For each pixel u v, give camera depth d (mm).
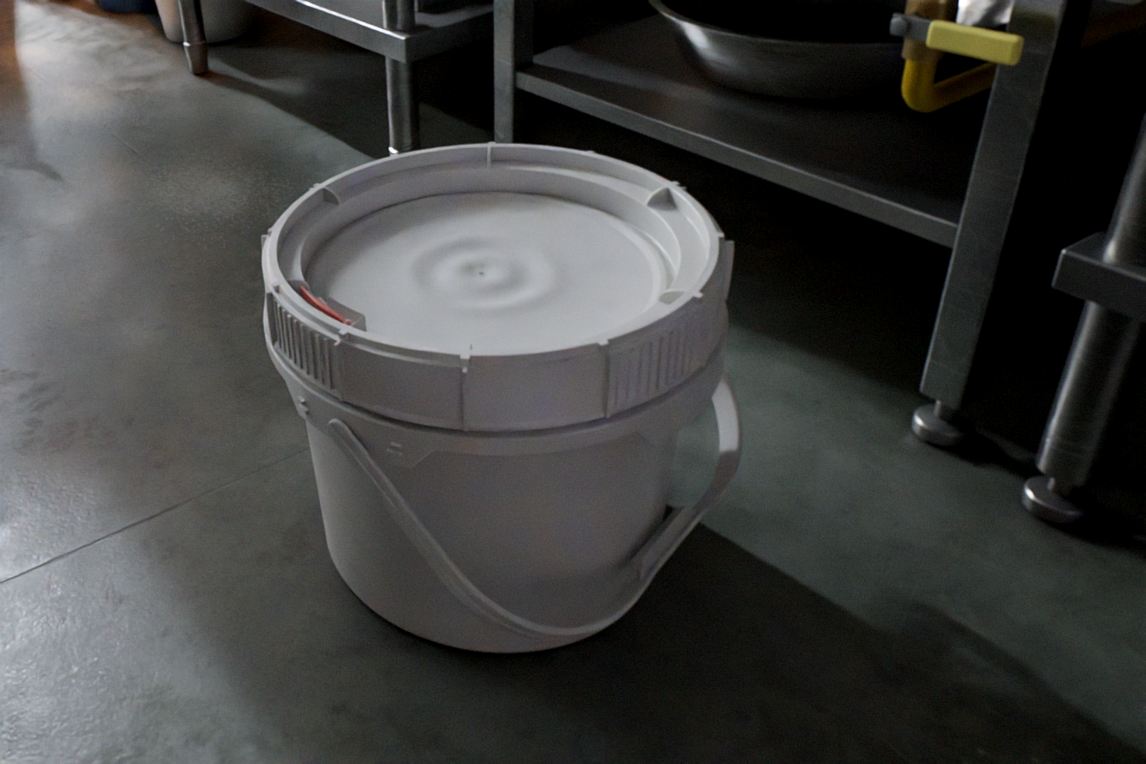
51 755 731
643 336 601
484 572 703
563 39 1785
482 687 726
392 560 739
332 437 674
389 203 840
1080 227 1089
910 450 857
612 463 658
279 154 1551
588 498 668
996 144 737
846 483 836
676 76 1105
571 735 686
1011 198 741
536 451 617
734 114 1007
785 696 687
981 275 777
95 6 2422
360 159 1494
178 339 1162
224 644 791
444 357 608
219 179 1507
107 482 972
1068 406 732
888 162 884
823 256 1114
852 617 730
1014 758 630
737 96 1040
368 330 696
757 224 1188
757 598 755
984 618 714
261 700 744
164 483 959
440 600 732
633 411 619
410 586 741
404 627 771
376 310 715
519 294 708
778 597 754
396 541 725
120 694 766
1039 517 775
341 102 1690
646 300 678
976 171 756
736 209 1223
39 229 1454
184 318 1198
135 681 774
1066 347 935
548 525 675
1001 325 804
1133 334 686
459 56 1790
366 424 653
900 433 875
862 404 911
